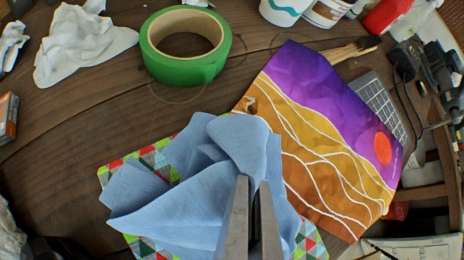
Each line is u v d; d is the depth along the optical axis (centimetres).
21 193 9.6
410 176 122.7
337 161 20.6
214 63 16.3
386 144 24.6
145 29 15.5
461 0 30.8
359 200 19.8
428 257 60.3
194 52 20.2
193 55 20.1
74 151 13.4
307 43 26.4
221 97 19.3
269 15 24.6
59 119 13.6
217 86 19.6
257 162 9.3
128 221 9.0
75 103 14.7
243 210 6.8
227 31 17.9
